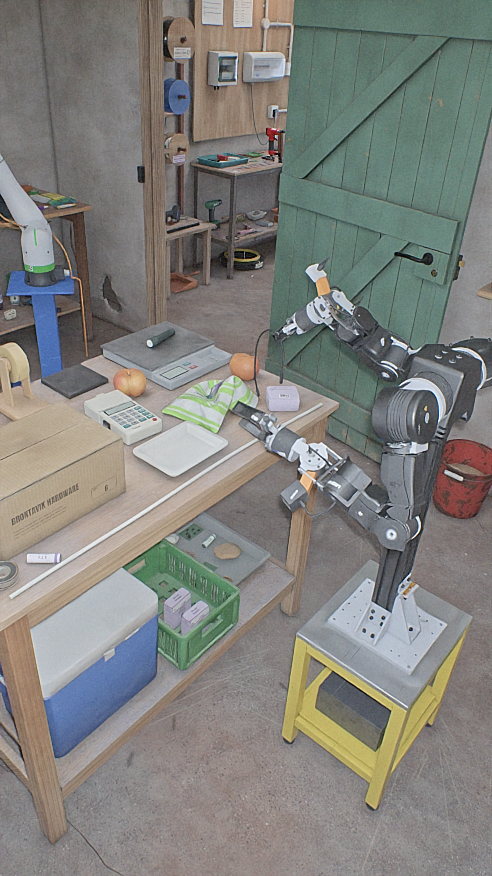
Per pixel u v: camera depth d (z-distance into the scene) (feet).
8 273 13.423
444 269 8.075
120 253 13.017
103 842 5.432
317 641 5.356
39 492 4.154
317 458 4.254
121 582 5.619
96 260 13.619
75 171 12.929
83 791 5.773
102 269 13.605
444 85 7.380
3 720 5.589
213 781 5.908
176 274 16.419
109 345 6.549
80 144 12.516
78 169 12.846
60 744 5.229
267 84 16.835
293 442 4.339
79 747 5.422
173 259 16.930
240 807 5.730
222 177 17.126
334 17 8.043
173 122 15.154
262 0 15.582
